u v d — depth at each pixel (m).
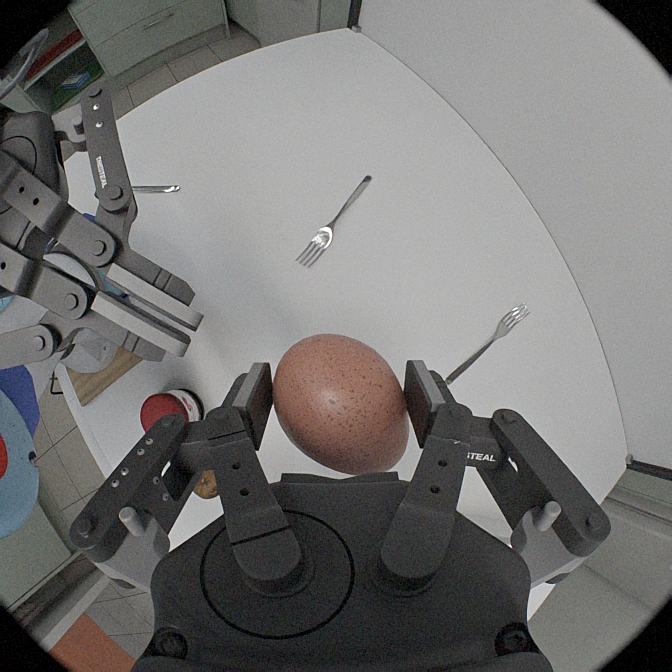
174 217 0.411
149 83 1.150
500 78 0.328
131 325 0.083
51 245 0.172
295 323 0.415
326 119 0.445
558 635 0.556
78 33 0.605
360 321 0.422
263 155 0.430
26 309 0.125
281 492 0.067
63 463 0.971
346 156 0.441
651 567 0.354
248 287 0.413
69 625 0.367
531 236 0.462
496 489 0.082
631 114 0.173
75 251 0.069
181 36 1.003
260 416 0.116
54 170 0.060
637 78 0.124
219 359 0.402
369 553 0.051
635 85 0.135
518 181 0.463
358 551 0.052
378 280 0.429
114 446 0.376
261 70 0.447
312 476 0.073
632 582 0.441
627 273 0.334
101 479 0.991
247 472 0.066
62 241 0.066
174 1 0.720
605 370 0.460
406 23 0.371
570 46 0.176
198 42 1.155
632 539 0.466
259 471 0.066
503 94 0.350
